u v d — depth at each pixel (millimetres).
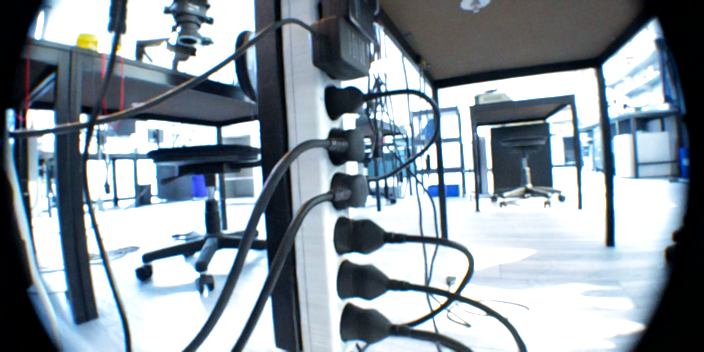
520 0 629
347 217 306
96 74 877
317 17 276
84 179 131
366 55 293
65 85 673
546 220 1563
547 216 1662
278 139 285
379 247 271
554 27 768
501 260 1021
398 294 824
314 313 277
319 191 272
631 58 3890
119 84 1005
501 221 1652
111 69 130
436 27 768
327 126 281
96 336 609
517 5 652
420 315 695
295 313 284
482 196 2808
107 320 696
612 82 4635
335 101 286
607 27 747
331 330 270
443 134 8658
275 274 191
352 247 277
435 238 252
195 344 172
